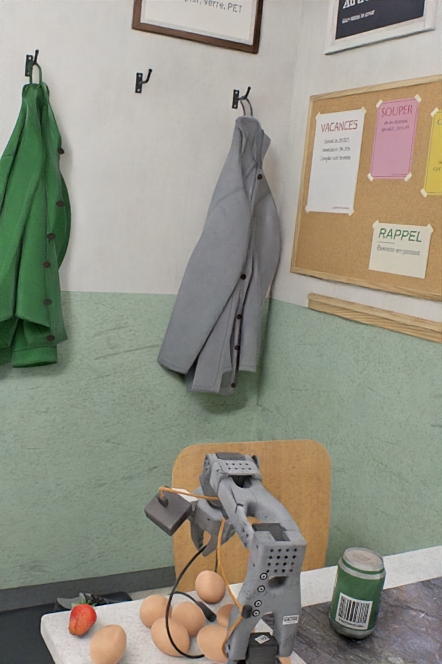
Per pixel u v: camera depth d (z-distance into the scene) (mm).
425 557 1167
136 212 2054
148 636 894
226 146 2126
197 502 830
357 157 1887
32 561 2149
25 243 1833
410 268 1706
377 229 1815
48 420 2076
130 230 2058
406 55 1726
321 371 2043
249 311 2138
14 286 1839
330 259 1996
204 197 2131
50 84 1882
